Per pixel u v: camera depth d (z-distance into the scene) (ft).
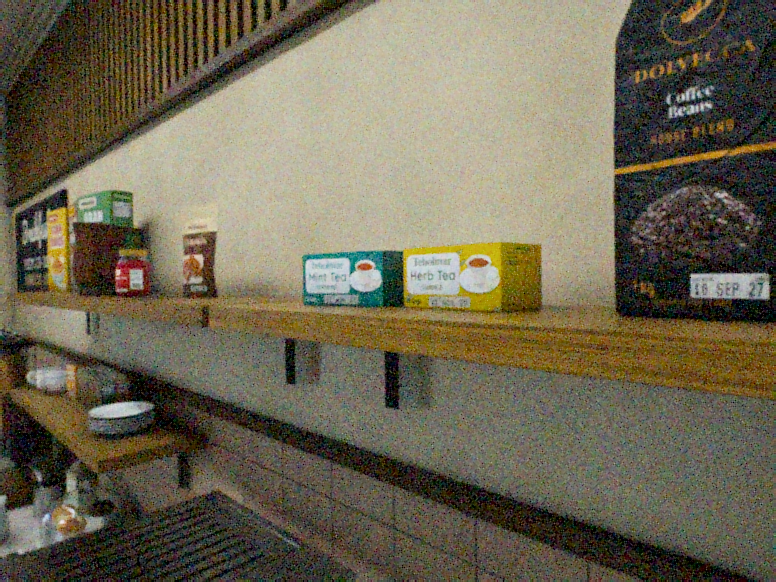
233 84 3.581
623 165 1.315
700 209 1.177
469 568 2.187
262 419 3.322
